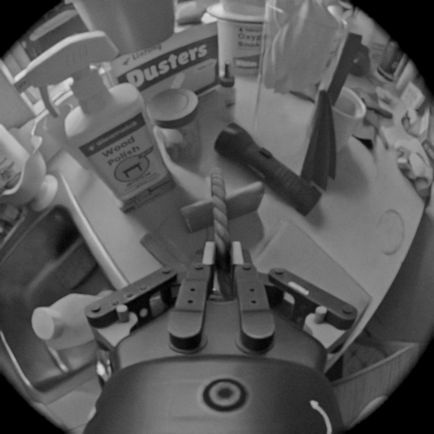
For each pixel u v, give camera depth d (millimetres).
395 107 454
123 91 209
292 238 312
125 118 213
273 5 169
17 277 413
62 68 135
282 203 364
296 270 297
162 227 361
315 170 351
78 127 196
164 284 120
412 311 568
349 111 349
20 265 403
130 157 267
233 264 139
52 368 364
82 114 197
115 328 91
